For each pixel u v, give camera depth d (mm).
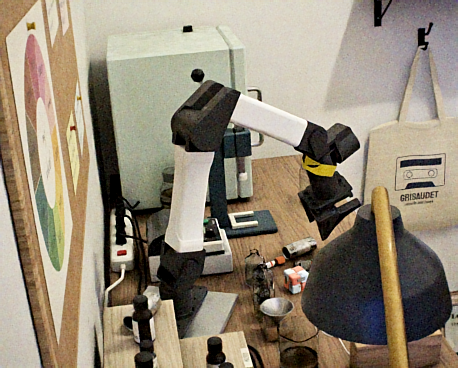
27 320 635
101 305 1492
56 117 934
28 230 627
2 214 581
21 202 614
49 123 853
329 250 568
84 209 1213
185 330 1404
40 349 670
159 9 2063
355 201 1569
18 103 639
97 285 1453
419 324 531
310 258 1674
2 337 524
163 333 1197
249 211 1863
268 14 2115
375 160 2310
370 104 2270
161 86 1811
